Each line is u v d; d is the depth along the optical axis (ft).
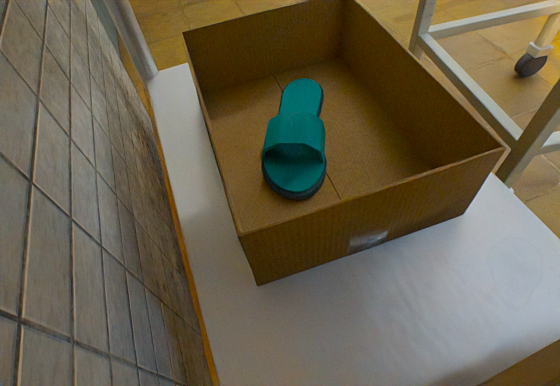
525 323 1.193
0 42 0.871
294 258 1.257
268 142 1.571
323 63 2.142
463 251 1.369
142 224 1.595
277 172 1.579
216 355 1.221
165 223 2.122
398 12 3.835
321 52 2.106
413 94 1.538
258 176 1.654
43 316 0.657
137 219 1.542
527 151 1.714
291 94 1.896
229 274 1.400
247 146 1.777
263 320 1.280
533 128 1.641
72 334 0.729
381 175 1.595
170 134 1.920
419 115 1.543
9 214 0.666
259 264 1.211
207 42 1.834
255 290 1.351
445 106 1.351
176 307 1.655
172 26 4.091
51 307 0.691
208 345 1.925
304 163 1.597
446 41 3.434
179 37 3.925
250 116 1.911
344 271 1.365
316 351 1.201
